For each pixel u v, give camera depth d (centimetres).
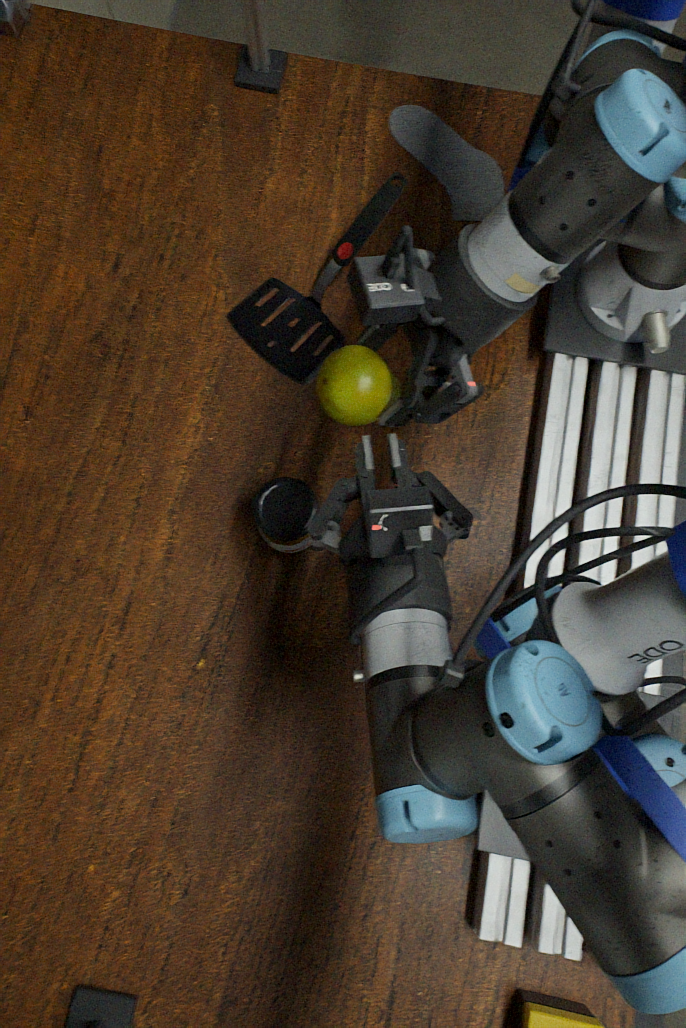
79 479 85.8
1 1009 72.4
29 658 80.6
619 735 39.4
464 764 40.8
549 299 92.6
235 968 73.5
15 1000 72.6
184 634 81.5
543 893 72.0
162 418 87.9
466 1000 73.1
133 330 90.7
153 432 87.4
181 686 80.1
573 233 46.6
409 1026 72.5
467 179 96.6
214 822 76.7
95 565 83.3
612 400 85.7
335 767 78.2
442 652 49.5
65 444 86.9
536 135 69.8
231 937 74.1
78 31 101.7
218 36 193.1
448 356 56.3
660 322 80.8
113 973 73.2
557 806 37.9
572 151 44.1
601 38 51.5
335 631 81.8
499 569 83.8
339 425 88.0
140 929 74.2
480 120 99.1
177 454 86.8
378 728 47.1
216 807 77.1
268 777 77.9
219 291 92.2
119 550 83.8
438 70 191.5
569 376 86.4
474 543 84.6
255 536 84.4
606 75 47.1
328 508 57.4
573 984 73.6
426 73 191.3
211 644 81.3
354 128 98.6
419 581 44.4
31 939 73.9
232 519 84.9
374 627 50.5
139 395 88.6
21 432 87.2
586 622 54.0
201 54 101.1
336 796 77.5
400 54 192.6
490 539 84.7
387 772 45.3
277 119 98.7
